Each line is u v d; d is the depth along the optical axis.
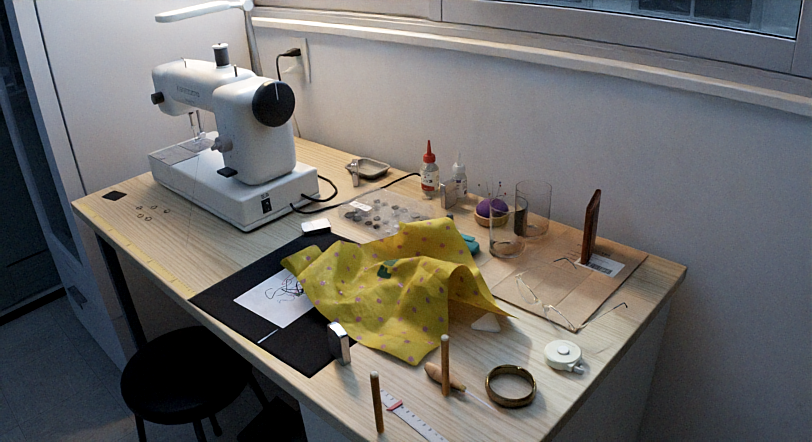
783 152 0.824
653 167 0.991
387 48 1.318
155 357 1.293
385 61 1.339
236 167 1.139
